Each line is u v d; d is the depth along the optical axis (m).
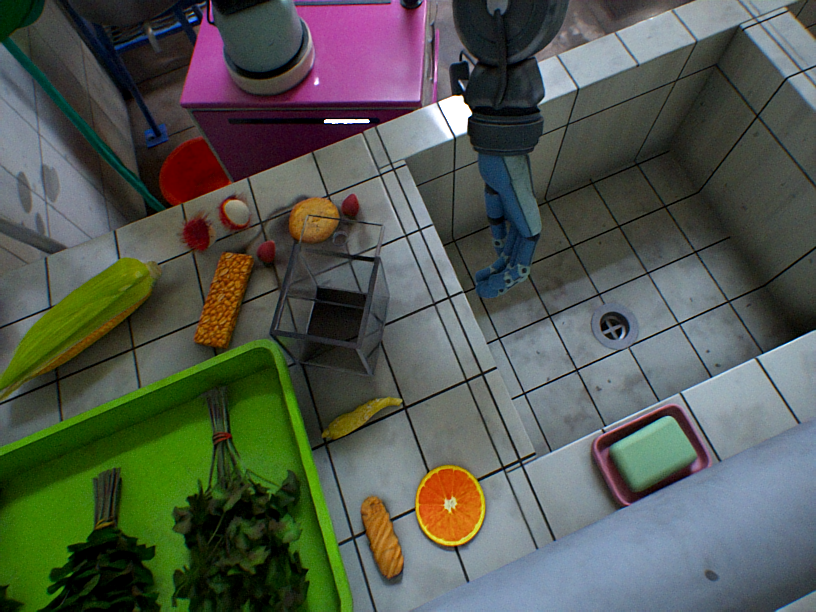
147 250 0.670
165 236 0.676
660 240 0.908
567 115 0.760
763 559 0.113
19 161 1.068
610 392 0.817
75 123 0.975
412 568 0.510
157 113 1.853
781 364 0.557
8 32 0.718
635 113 0.831
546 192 0.941
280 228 0.666
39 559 0.536
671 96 0.830
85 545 0.476
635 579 0.114
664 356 0.832
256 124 1.066
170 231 0.678
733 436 0.534
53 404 0.601
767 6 0.746
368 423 0.566
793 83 0.693
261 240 0.663
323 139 1.096
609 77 0.722
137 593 0.460
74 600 0.444
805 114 0.689
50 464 0.572
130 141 1.788
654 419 0.542
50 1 1.529
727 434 0.535
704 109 0.856
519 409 0.817
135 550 0.498
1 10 0.692
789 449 0.127
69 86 1.448
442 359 0.587
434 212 0.844
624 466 0.507
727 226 0.898
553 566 0.121
